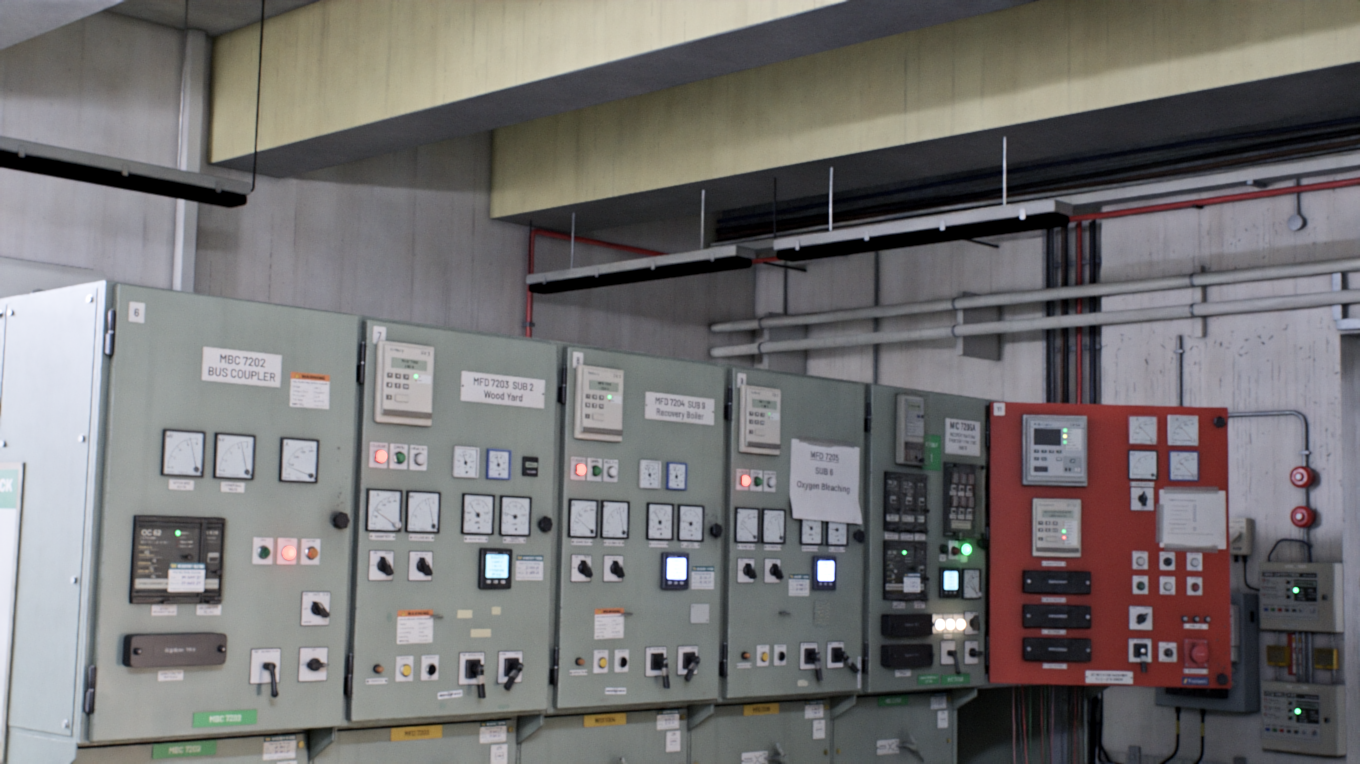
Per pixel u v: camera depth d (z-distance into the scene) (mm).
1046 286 9480
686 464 4773
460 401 4249
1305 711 7971
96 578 3595
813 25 5968
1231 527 8326
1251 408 8375
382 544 4066
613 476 4572
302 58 7862
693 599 4774
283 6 7897
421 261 9209
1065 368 9286
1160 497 5786
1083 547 5763
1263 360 8355
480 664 4201
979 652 5634
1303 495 8139
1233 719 8305
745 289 10971
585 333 9999
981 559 5723
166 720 3662
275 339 3895
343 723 3993
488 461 4289
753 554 4954
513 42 6851
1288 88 6636
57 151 6637
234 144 8193
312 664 3881
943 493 5595
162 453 3684
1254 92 6699
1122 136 7422
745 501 4943
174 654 3646
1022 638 5721
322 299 8764
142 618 3636
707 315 10716
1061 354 9344
